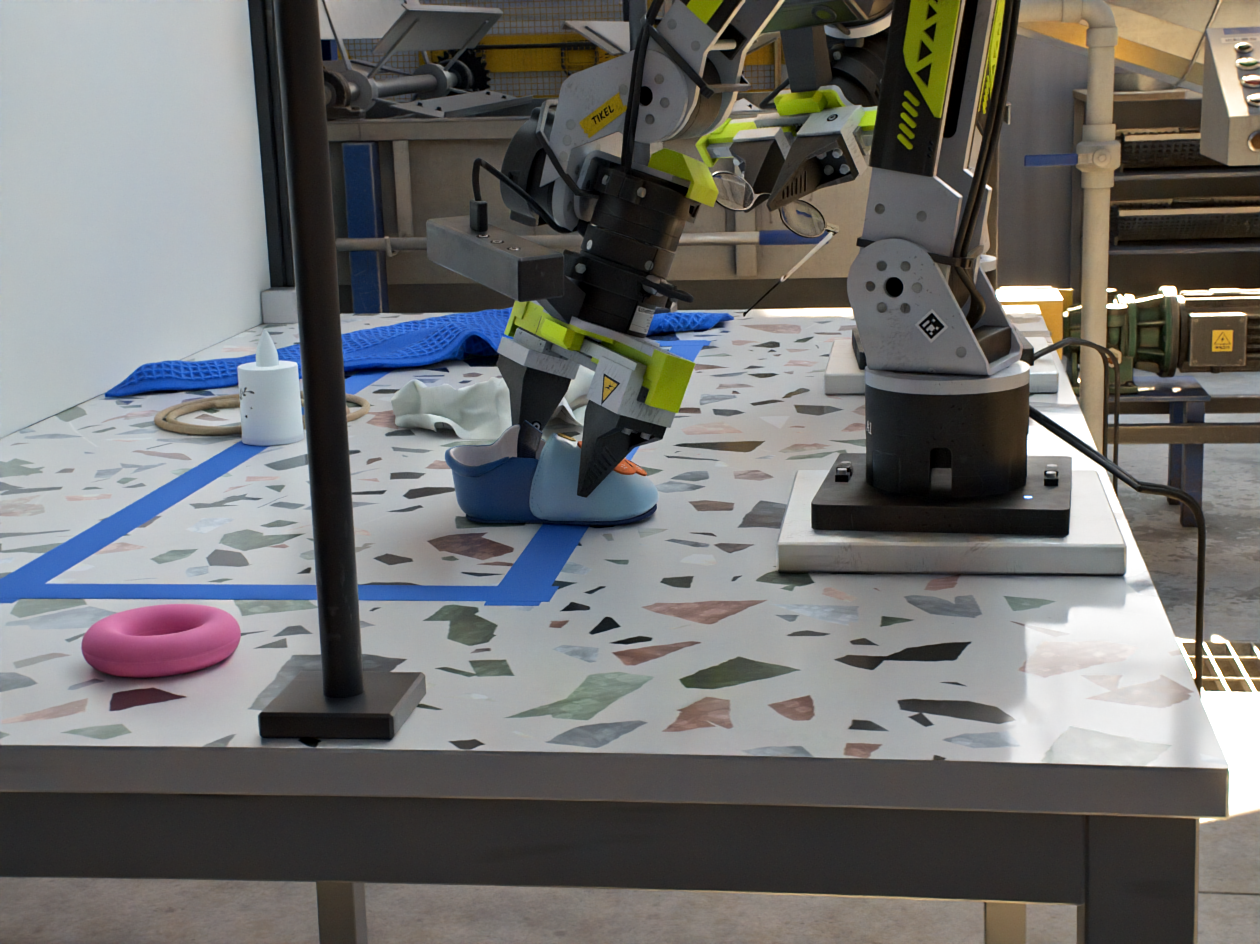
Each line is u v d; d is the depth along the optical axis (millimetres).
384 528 1243
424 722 887
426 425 1537
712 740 853
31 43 1627
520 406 1280
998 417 1133
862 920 2505
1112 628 995
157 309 1881
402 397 1554
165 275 1901
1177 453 4561
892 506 1120
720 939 2463
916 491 1142
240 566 1163
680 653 973
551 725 877
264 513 1292
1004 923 2231
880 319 1144
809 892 854
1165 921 835
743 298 4005
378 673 919
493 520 1245
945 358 1131
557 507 1231
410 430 1554
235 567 1161
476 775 852
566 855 865
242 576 1141
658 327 2003
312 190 839
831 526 1130
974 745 839
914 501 1129
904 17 1104
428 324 2022
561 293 1152
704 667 951
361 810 874
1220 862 2655
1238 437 4269
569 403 1584
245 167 2125
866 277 1143
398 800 870
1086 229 3891
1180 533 4334
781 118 1450
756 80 7014
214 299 2030
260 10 2137
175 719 902
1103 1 3804
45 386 1645
